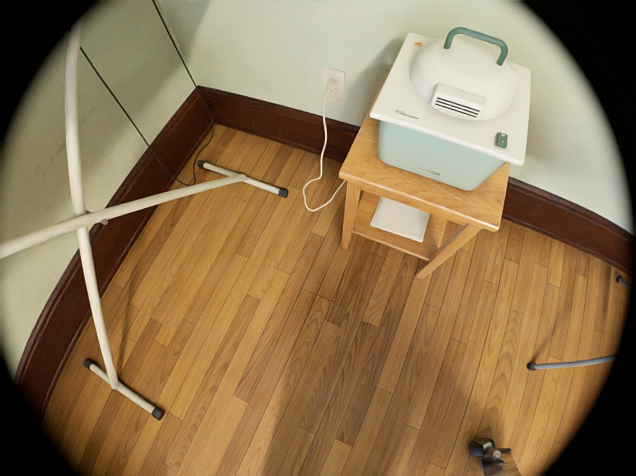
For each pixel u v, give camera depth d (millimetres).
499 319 877
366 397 830
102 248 946
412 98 458
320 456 780
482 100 397
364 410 817
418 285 938
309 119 1006
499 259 947
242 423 827
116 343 939
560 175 746
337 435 798
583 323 841
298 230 1041
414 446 770
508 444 742
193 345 921
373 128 609
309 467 771
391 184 556
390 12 583
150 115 950
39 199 693
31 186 658
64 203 772
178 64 966
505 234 977
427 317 899
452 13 526
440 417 792
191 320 951
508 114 435
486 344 854
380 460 764
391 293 935
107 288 1015
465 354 849
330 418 816
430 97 442
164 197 741
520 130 422
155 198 715
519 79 464
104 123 800
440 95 409
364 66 742
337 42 708
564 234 918
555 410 758
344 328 907
